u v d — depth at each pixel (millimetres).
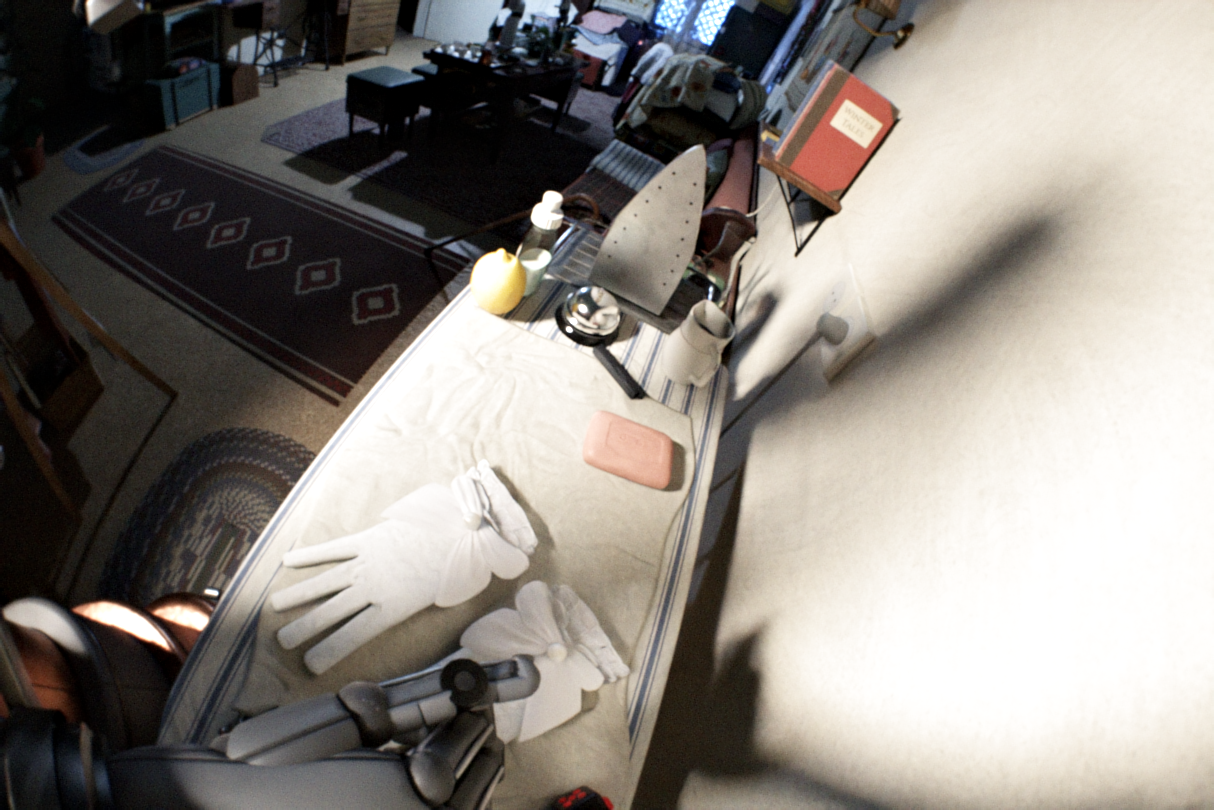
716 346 476
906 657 224
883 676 233
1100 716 89
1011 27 288
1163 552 95
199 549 817
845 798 193
